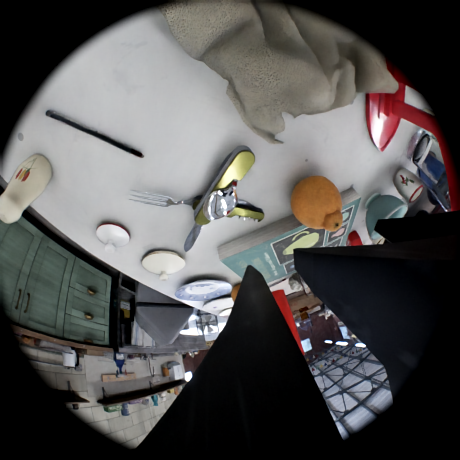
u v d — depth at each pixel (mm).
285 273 414
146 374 1842
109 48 56
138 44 63
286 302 610
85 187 149
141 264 297
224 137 152
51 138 90
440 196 897
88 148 118
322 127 153
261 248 282
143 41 62
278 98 92
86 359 1119
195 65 91
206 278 398
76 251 1221
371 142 172
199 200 199
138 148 138
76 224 183
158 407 1583
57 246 961
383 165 211
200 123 135
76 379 845
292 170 200
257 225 276
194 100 116
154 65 82
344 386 5999
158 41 66
